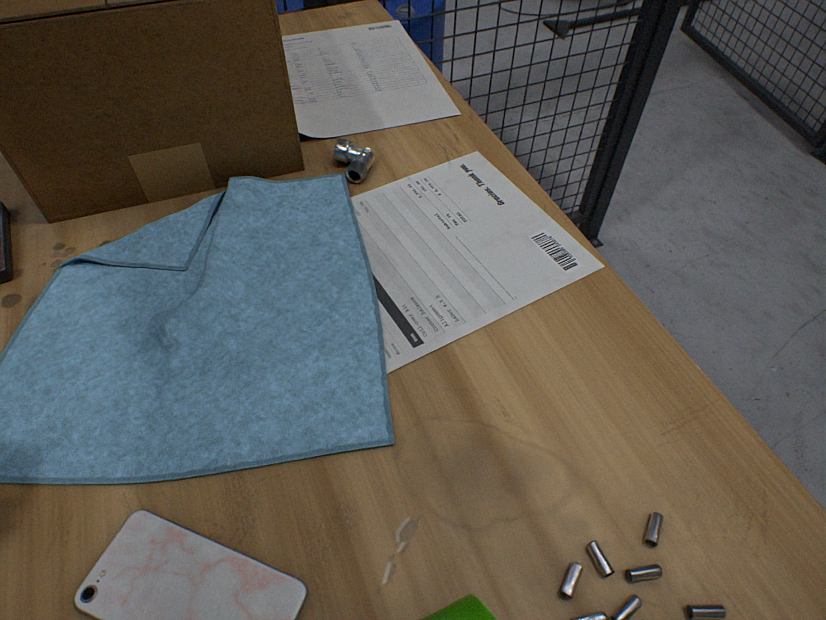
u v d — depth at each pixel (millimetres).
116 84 498
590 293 517
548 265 539
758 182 2038
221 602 347
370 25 858
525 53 2645
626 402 445
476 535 380
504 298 512
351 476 406
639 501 395
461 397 448
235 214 566
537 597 356
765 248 1824
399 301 510
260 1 487
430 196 603
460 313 501
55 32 453
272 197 597
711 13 2918
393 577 363
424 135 676
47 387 450
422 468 410
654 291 1706
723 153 2149
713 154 2145
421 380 458
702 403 444
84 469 407
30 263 540
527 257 545
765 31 2790
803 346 1577
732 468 410
